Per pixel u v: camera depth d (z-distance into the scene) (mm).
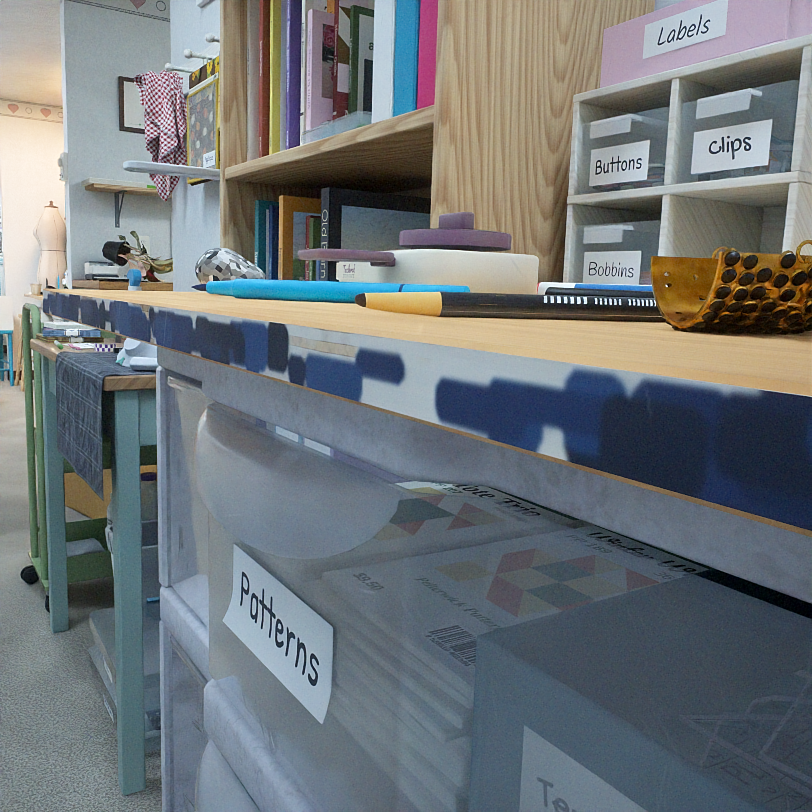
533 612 413
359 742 397
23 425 4789
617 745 244
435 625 393
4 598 2231
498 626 394
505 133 801
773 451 94
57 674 1816
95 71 3828
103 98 3865
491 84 783
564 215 861
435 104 768
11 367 6408
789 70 654
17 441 4326
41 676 1805
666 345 154
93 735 1580
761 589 407
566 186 857
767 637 418
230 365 249
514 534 552
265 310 271
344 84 1118
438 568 473
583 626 332
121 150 3944
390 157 993
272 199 1314
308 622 340
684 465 105
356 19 1103
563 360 124
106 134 3895
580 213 809
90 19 3784
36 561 2288
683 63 692
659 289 231
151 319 321
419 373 158
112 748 1539
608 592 444
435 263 536
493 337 161
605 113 808
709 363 116
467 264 542
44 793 1398
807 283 201
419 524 559
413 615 404
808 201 611
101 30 3817
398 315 266
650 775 234
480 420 142
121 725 1378
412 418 162
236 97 1257
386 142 890
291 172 1158
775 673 428
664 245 708
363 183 1255
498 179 805
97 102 3853
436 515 583
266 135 1223
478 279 549
